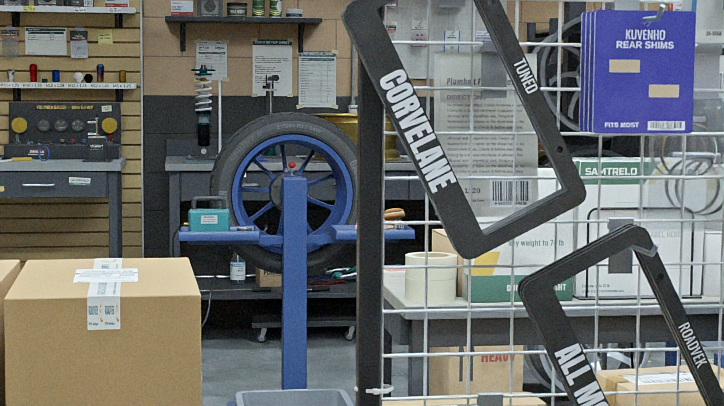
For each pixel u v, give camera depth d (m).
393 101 1.407
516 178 1.492
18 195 6.193
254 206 6.967
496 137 1.509
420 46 6.973
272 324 6.454
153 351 1.970
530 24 6.962
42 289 2.013
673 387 2.549
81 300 1.945
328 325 6.494
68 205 6.812
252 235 4.790
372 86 1.451
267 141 5.000
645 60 1.434
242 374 5.749
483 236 1.435
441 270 2.801
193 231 4.763
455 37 6.983
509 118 1.512
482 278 2.800
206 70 6.486
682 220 1.524
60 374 1.949
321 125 5.027
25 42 6.709
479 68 1.509
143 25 6.807
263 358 6.093
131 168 6.841
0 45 6.696
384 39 1.399
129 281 2.102
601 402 1.480
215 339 6.547
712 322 2.910
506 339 2.847
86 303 1.947
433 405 2.638
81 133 6.687
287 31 6.914
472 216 1.431
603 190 2.847
